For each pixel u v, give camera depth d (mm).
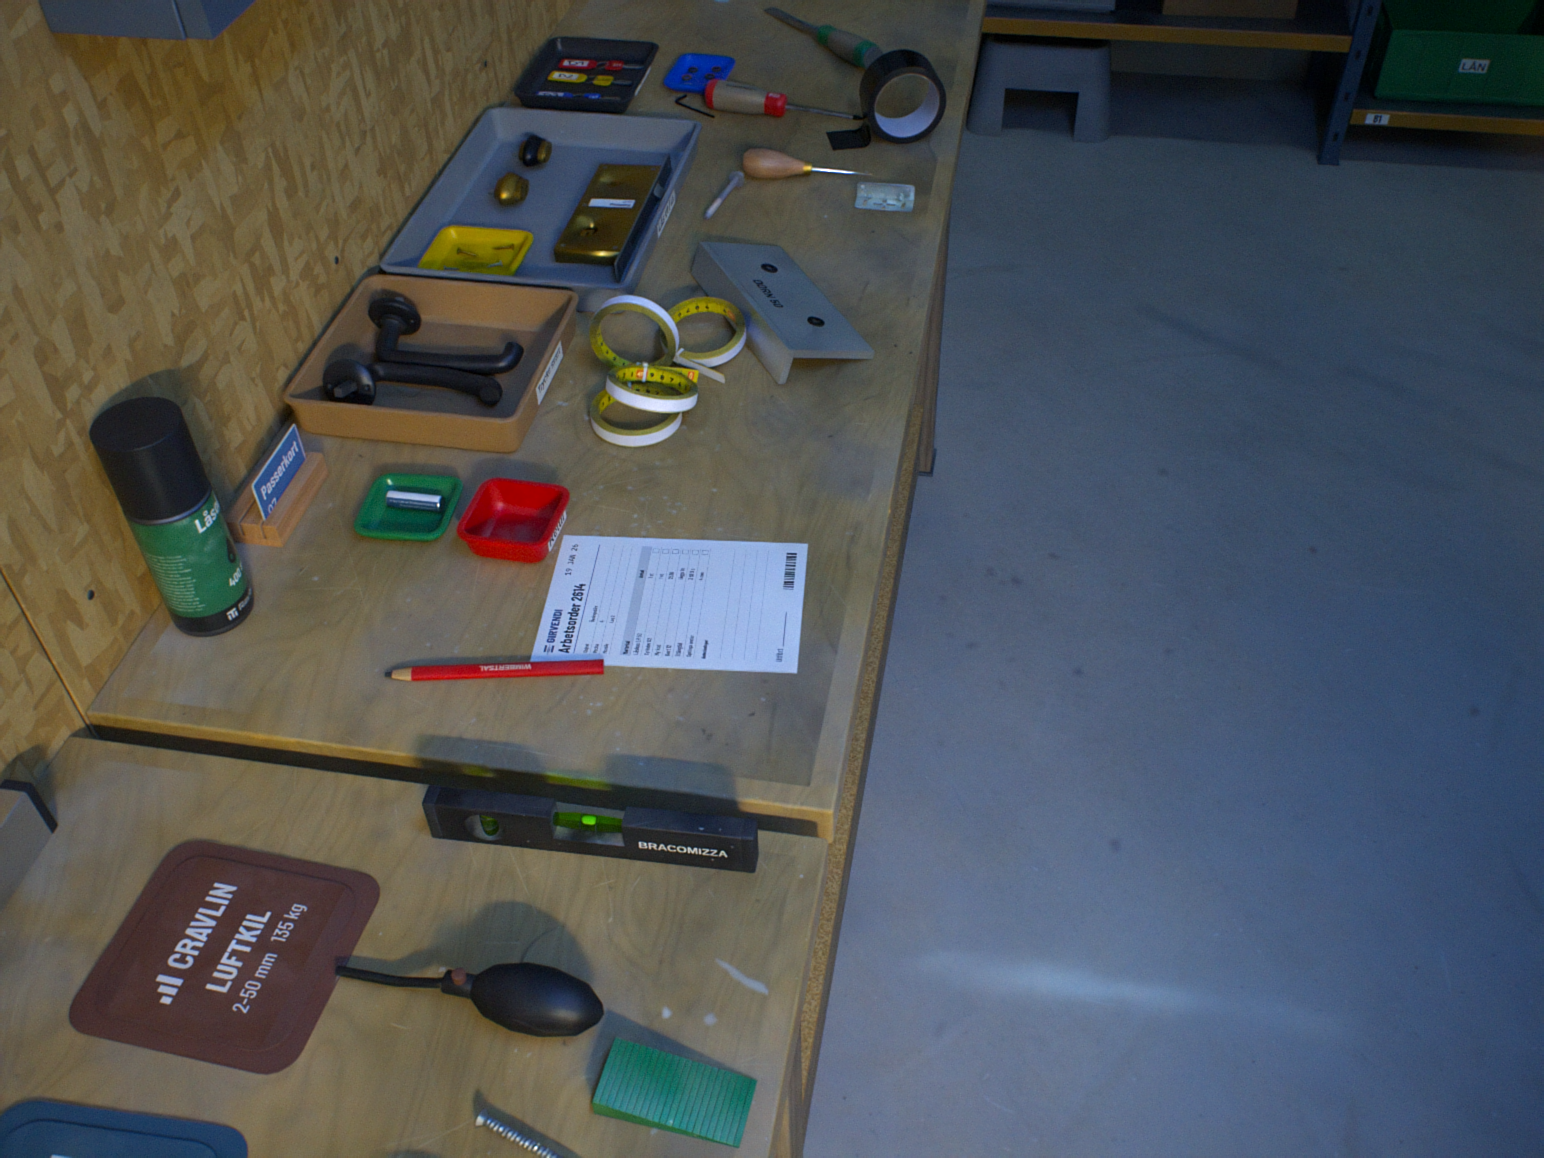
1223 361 2870
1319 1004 1855
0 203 939
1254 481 2603
